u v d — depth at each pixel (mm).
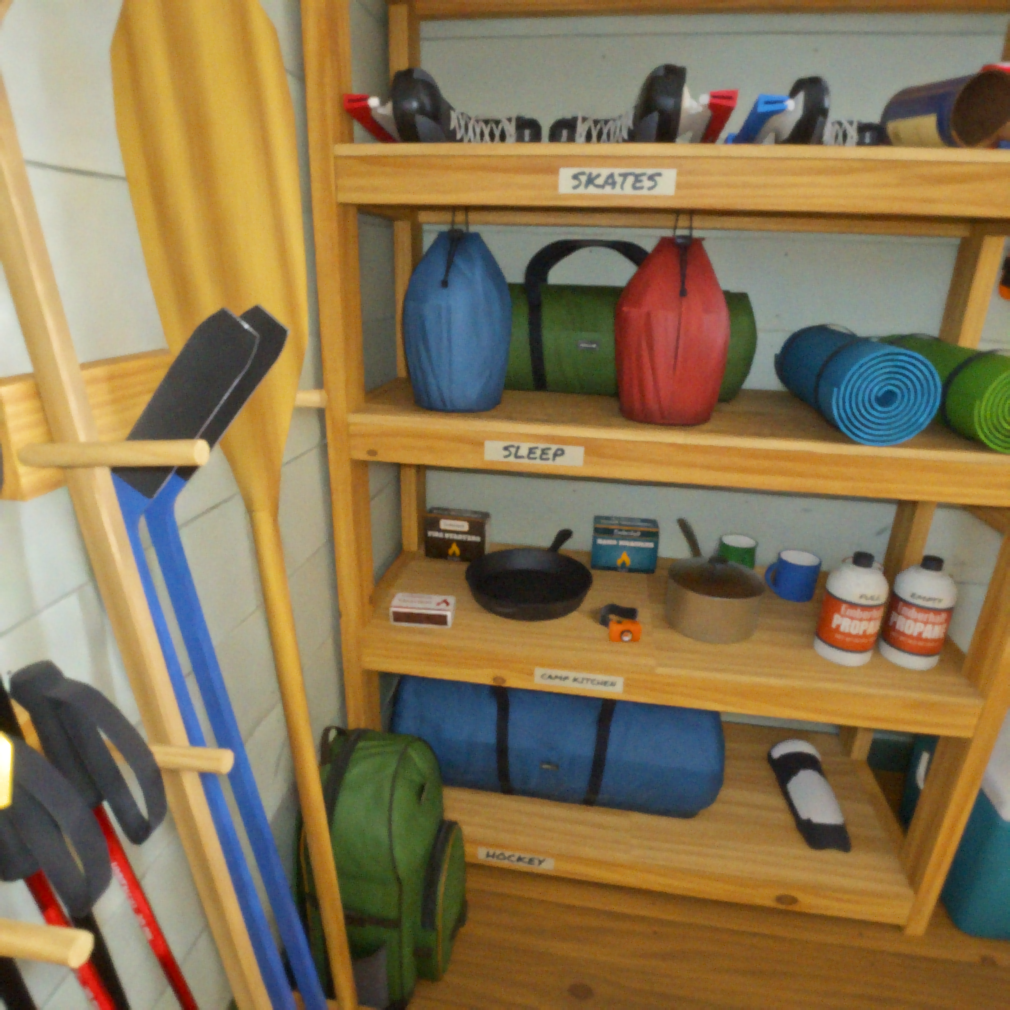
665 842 1335
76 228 567
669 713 1334
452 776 1435
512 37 1282
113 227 610
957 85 804
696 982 1161
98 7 565
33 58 507
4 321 505
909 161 830
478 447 1055
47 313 472
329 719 1251
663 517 1561
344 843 987
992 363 936
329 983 1077
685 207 892
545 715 1354
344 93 934
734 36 1217
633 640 1204
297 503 1045
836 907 1257
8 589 528
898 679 1114
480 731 1357
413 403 1162
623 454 1021
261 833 780
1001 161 811
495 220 1343
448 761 1382
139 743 516
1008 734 1287
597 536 1469
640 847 1322
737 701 1136
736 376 1206
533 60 1284
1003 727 1309
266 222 590
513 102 1315
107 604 553
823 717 1120
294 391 643
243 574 897
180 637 765
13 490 492
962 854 1252
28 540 544
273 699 1014
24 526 539
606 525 1467
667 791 1317
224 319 532
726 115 897
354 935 1030
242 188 582
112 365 573
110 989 569
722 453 996
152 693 579
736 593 1181
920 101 863
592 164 891
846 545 1513
